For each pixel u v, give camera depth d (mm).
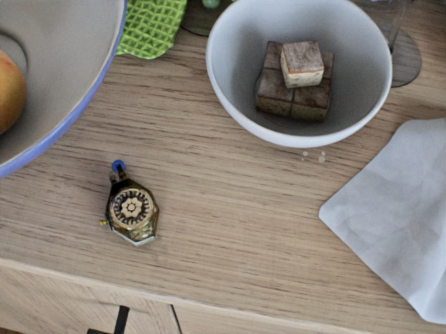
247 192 498
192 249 480
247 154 510
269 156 510
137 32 543
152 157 508
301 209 493
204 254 479
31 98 506
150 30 541
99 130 517
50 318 785
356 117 485
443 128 471
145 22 544
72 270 472
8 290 653
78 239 482
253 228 487
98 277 471
